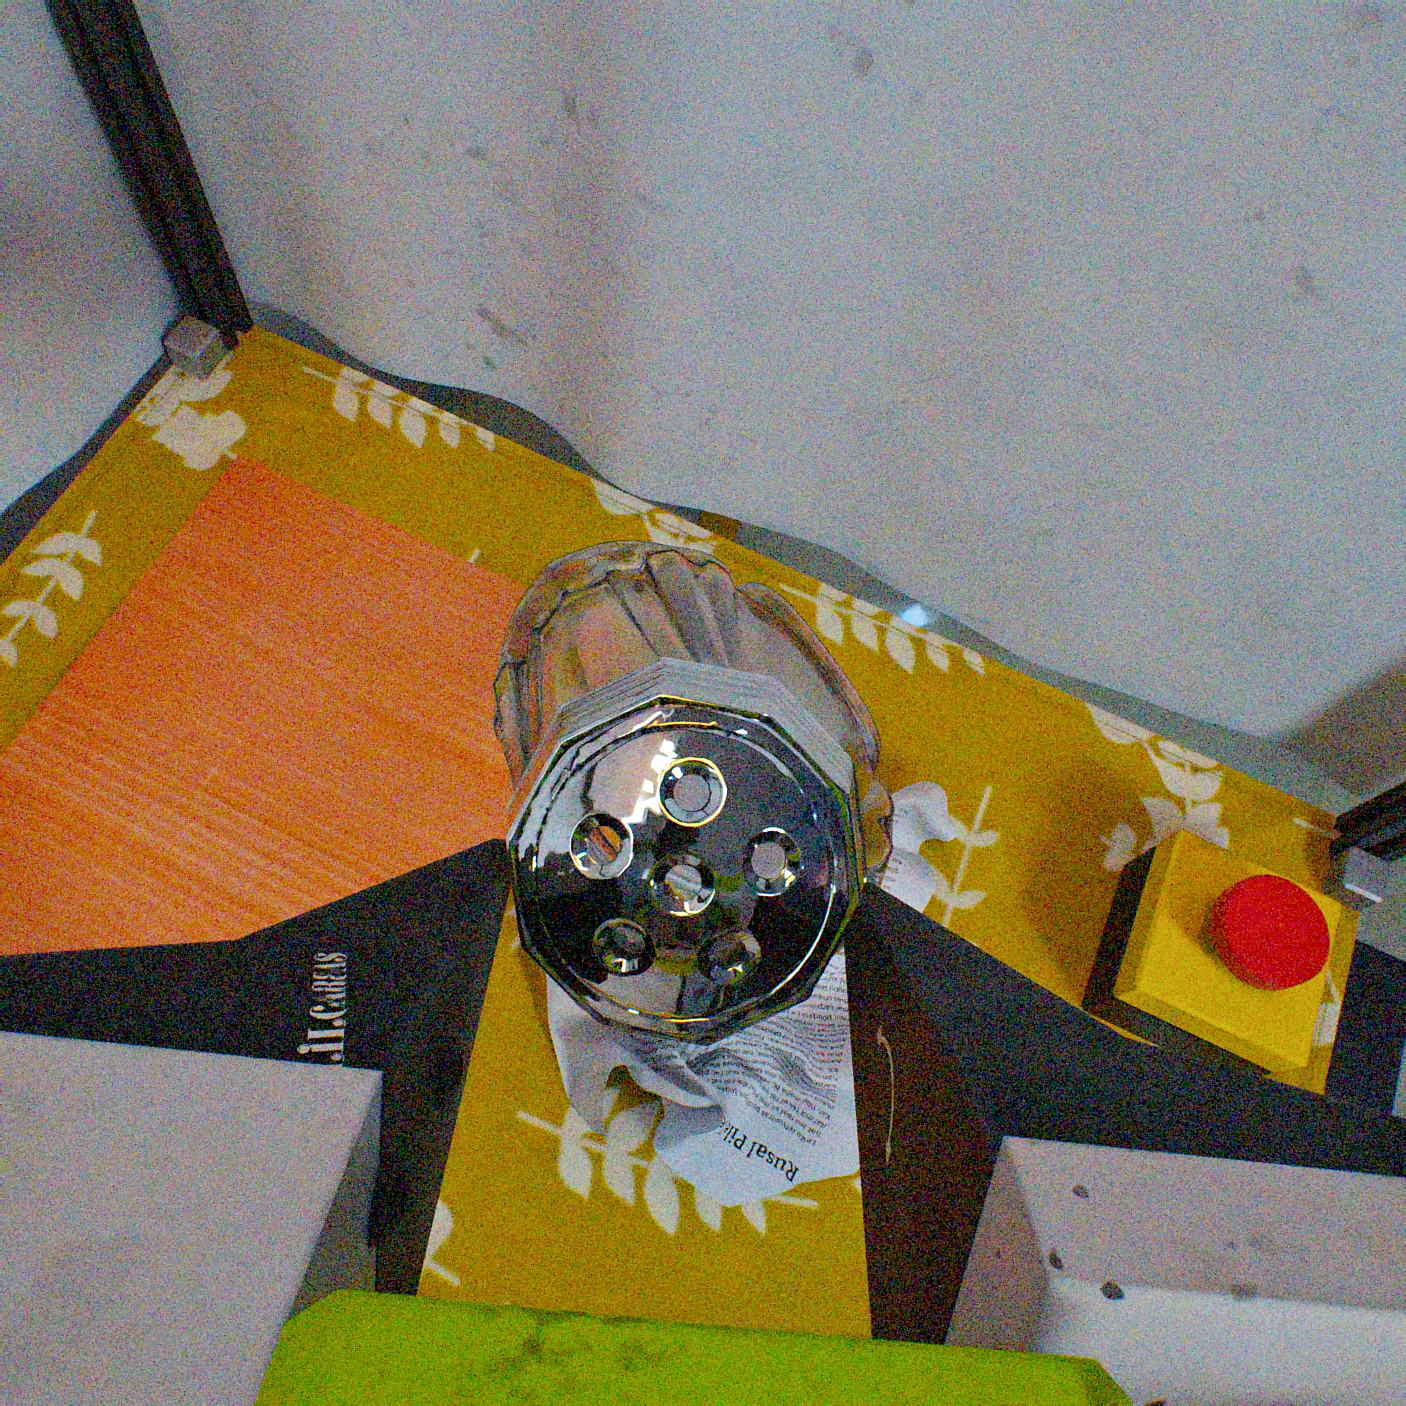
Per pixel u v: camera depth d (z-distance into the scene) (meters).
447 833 0.477
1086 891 0.499
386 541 0.528
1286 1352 0.068
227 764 0.479
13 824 0.460
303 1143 0.067
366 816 0.477
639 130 0.373
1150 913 0.447
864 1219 0.110
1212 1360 0.068
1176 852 0.453
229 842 0.466
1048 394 0.406
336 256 0.506
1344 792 1.394
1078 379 0.395
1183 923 0.441
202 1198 0.063
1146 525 0.433
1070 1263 0.067
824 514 0.532
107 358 0.525
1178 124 0.309
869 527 0.524
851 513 0.523
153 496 0.527
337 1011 0.082
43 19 0.420
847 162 0.361
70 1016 0.078
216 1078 0.071
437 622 0.515
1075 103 0.319
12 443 0.499
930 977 0.106
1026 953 0.486
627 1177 0.435
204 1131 0.067
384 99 0.421
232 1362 0.054
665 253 0.413
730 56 0.339
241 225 0.529
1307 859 0.516
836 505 0.523
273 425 0.549
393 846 0.473
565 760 0.102
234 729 0.485
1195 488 0.407
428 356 0.550
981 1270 0.077
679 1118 0.418
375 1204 0.075
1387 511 0.386
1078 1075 0.088
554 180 0.424
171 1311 0.056
